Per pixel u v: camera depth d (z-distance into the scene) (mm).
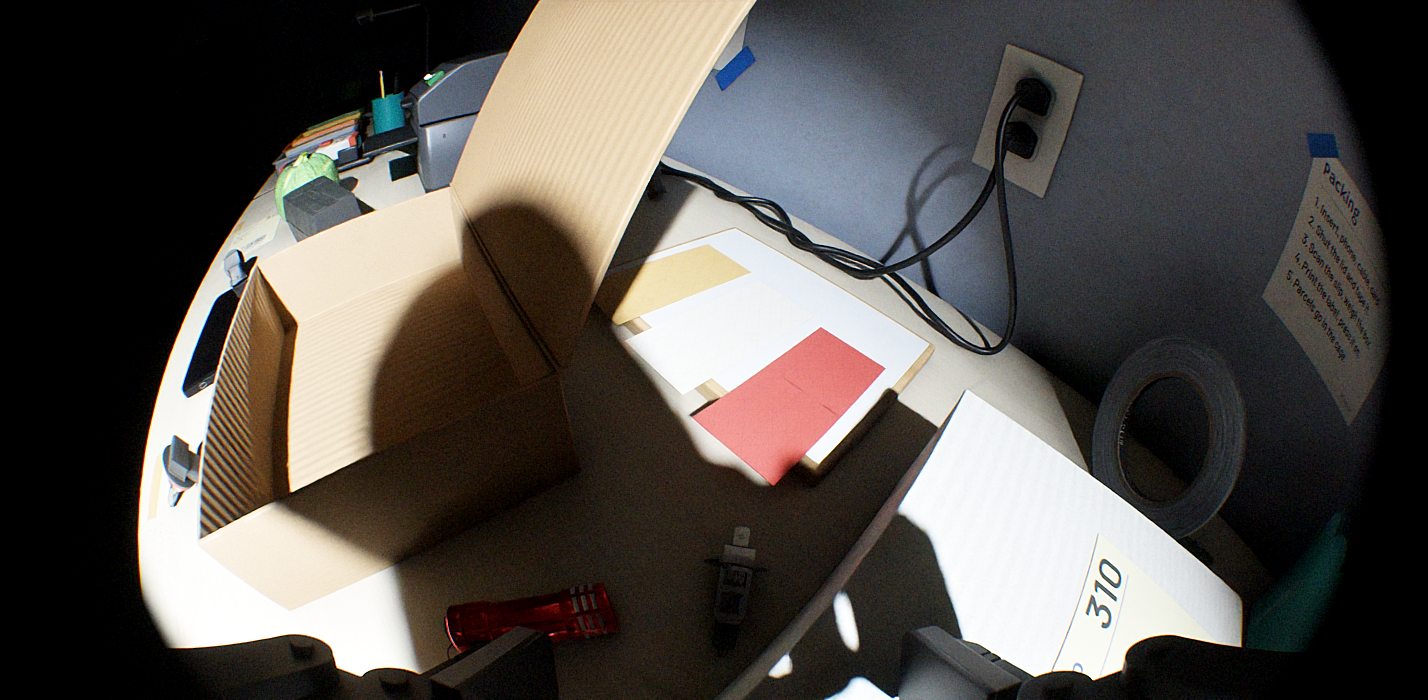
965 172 312
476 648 56
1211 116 127
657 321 247
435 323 225
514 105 191
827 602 90
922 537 103
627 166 122
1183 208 177
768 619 136
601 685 105
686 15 115
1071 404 265
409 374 189
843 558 161
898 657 75
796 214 464
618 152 125
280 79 1294
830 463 187
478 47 1088
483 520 143
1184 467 215
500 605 106
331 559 86
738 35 410
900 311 325
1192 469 207
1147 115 174
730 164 503
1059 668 65
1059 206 262
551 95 163
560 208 143
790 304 282
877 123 352
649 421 205
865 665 73
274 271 159
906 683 63
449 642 99
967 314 361
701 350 233
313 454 130
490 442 127
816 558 160
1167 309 212
